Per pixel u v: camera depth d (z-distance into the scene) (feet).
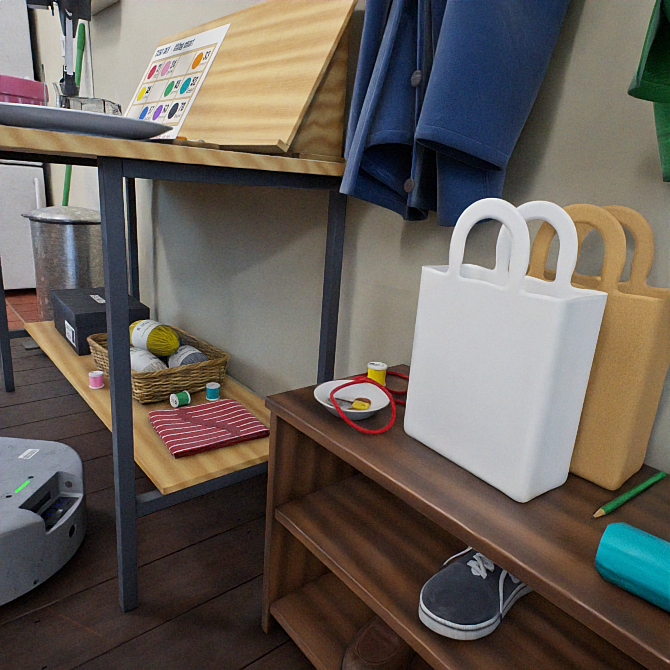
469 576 2.062
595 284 2.123
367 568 2.283
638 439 1.957
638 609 1.385
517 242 1.688
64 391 5.661
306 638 2.623
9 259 9.095
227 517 3.793
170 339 4.125
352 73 3.246
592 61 2.179
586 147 2.235
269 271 4.255
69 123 2.093
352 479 2.948
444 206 2.349
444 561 2.362
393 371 2.977
